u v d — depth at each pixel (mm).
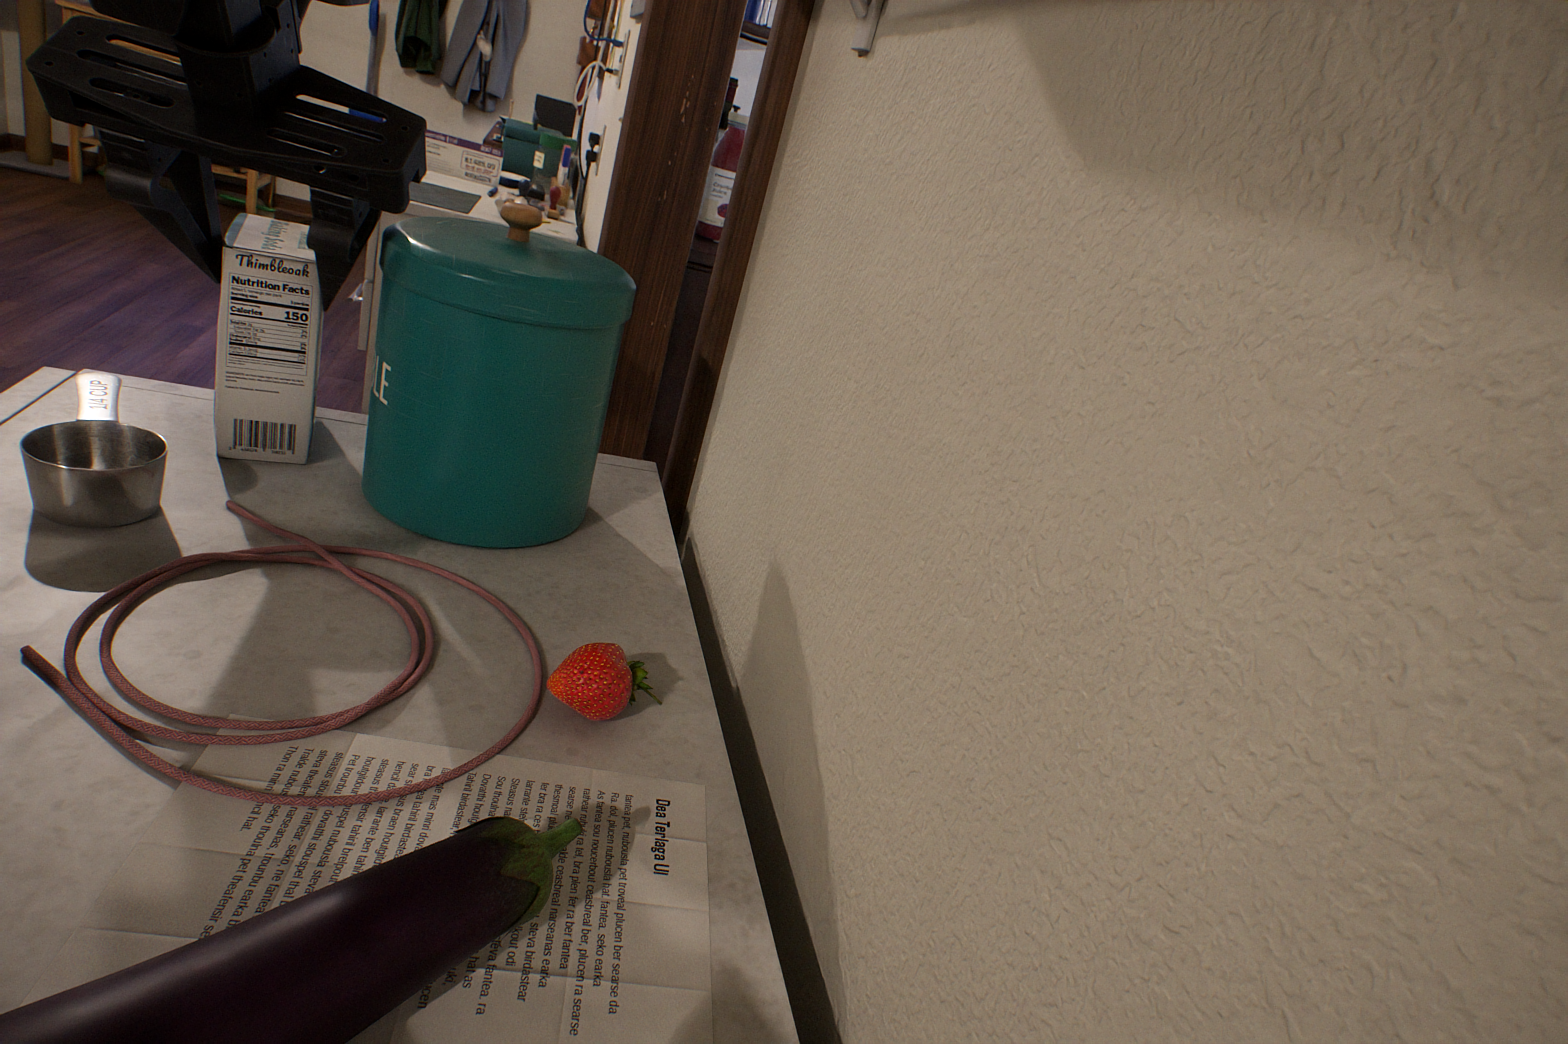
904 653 309
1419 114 155
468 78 4404
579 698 370
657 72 1429
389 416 468
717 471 594
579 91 4634
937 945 261
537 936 286
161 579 389
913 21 383
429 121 4604
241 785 307
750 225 588
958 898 255
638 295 1579
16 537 393
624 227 1523
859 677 340
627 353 1621
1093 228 241
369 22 4210
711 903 317
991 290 288
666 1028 270
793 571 427
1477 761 131
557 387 466
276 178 4570
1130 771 198
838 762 347
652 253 1552
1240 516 180
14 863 262
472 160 2226
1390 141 159
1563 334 128
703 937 303
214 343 2867
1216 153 200
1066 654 226
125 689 328
